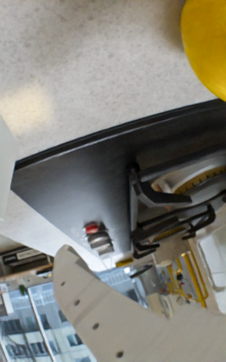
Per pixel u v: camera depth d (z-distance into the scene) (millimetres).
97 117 180
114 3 96
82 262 67
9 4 77
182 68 155
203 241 1210
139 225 445
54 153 193
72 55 121
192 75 165
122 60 136
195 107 200
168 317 2562
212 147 248
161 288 3257
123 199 339
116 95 164
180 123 208
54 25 99
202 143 260
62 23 99
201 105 201
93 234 464
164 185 338
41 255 3415
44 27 98
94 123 185
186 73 161
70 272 63
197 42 87
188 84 174
